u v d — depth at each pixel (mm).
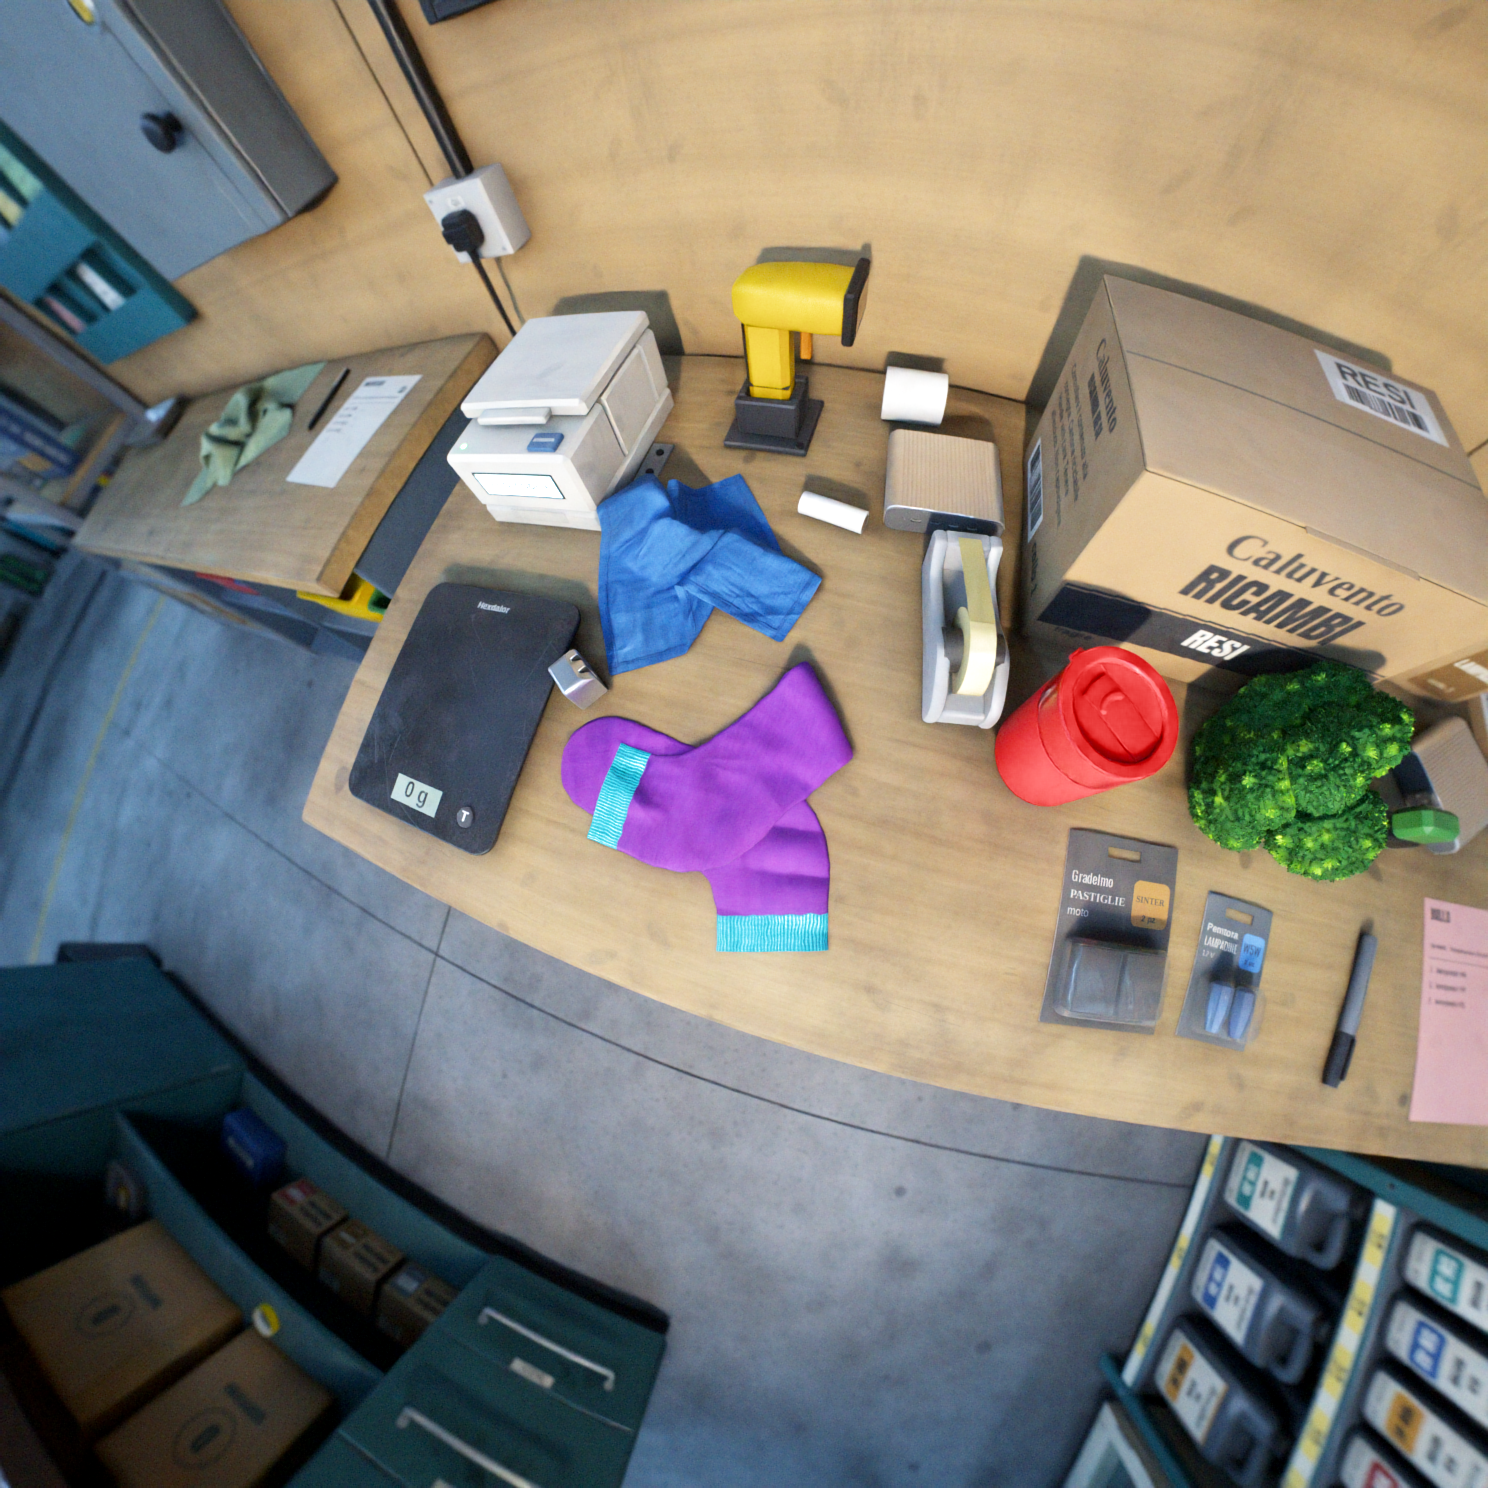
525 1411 552
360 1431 418
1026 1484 645
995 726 372
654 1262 960
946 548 362
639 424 452
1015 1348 778
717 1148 1032
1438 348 202
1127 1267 794
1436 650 194
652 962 361
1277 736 239
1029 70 189
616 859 384
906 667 394
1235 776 261
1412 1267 341
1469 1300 264
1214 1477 442
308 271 455
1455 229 143
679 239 393
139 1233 581
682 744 400
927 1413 753
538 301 495
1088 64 173
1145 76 166
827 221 344
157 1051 937
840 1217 948
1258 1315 503
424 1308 786
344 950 1279
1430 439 178
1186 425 200
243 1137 960
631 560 441
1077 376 294
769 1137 1026
